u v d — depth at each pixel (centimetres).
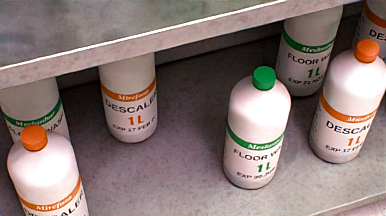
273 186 99.0
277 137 88.3
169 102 108.3
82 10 54.3
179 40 54.8
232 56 114.7
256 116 83.9
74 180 82.4
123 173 99.9
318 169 101.0
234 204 97.1
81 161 101.1
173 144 103.3
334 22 95.9
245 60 114.2
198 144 103.4
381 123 106.6
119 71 88.7
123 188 98.3
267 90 82.8
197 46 113.3
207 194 98.0
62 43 52.0
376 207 108.6
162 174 99.9
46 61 51.4
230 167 96.0
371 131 105.6
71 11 54.2
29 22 53.3
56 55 51.3
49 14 53.9
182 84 110.7
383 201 109.3
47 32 52.7
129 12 54.3
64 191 81.3
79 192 85.7
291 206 97.1
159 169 100.4
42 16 53.8
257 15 55.8
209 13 54.4
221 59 114.2
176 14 54.2
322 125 96.2
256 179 95.7
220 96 109.3
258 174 94.6
